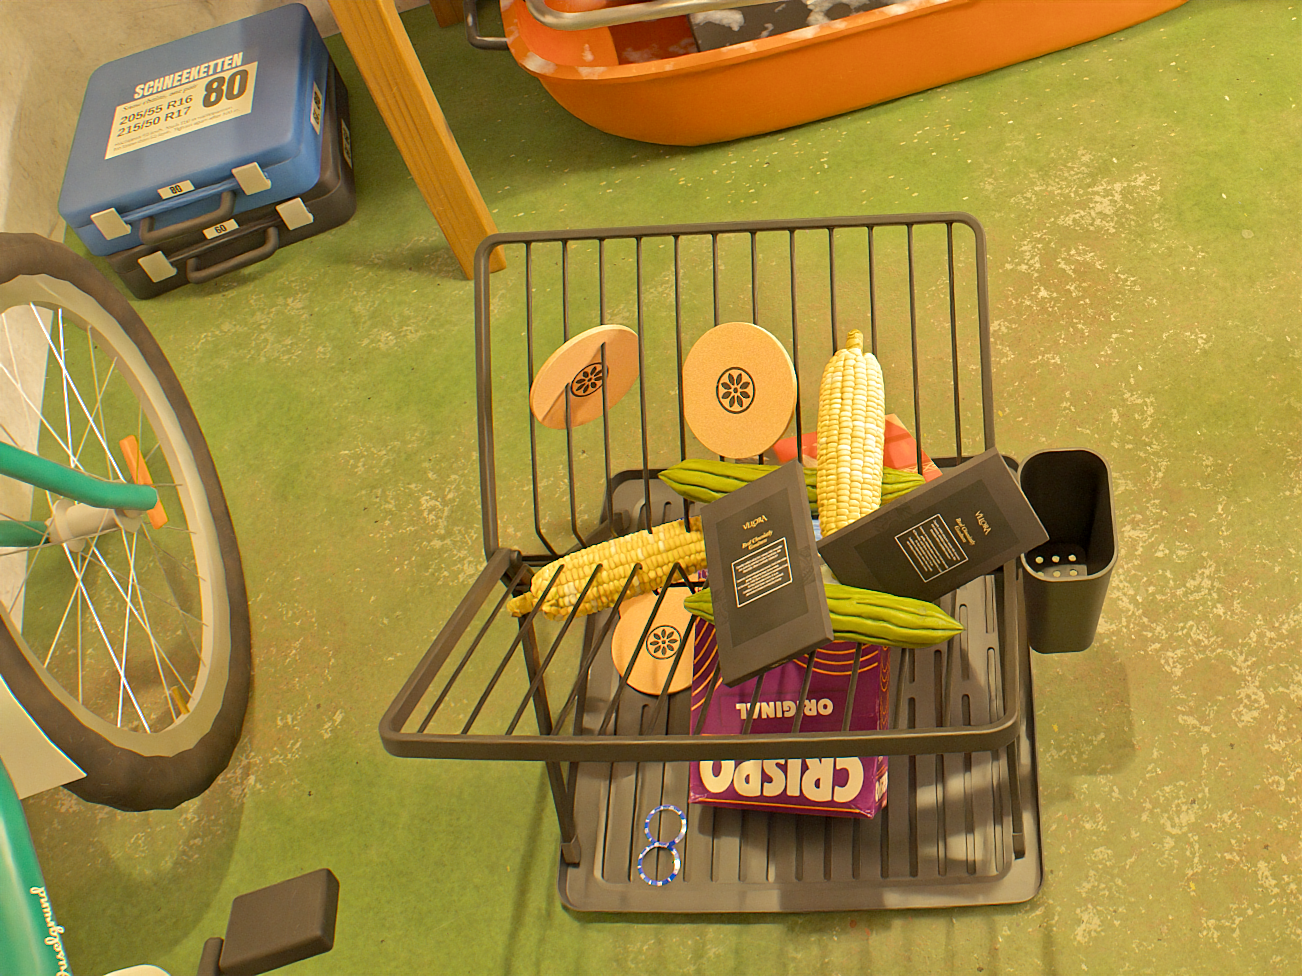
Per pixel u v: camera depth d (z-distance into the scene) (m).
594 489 1.231
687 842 1.018
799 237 1.454
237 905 0.760
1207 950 0.994
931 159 1.542
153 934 0.900
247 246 1.365
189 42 1.387
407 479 1.219
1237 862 1.043
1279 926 1.009
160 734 0.864
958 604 1.177
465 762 1.042
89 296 0.966
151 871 0.934
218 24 1.537
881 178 1.518
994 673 1.140
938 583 0.833
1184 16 1.736
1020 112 1.601
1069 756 1.096
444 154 1.247
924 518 0.812
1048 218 1.492
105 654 1.055
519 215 1.452
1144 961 0.986
